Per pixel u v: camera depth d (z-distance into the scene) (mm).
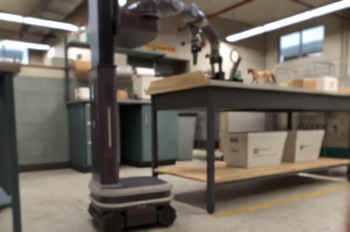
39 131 4120
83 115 3802
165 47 7720
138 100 4146
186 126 5047
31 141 4075
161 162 4536
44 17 7366
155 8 1649
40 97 4097
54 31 8847
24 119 4010
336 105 2891
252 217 2028
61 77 4227
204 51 8411
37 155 4128
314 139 3090
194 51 2199
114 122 1734
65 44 4117
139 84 4351
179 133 4990
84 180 3433
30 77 4014
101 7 1667
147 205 1789
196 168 2665
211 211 2109
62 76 4233
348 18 7414
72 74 4305
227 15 8444
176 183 3206
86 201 2495
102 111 1703
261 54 9657
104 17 1678
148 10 1637
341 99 2932
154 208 1810
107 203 1712
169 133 4493
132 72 4489
